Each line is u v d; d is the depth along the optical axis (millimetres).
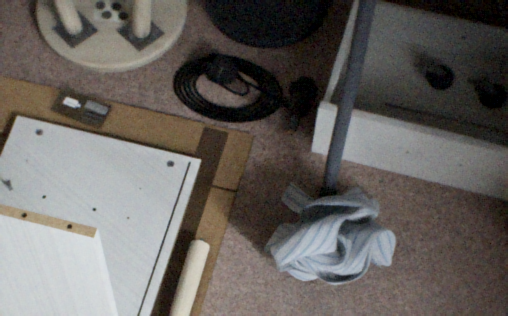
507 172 1877
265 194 1963
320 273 1827
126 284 1867
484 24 2006
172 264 1900
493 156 1850
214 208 1946
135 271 1877
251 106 2038
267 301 1873
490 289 1877
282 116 2034
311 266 1807
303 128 2022
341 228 1850
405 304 1867
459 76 2051
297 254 1772
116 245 1899
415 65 2039
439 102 2023
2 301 1753
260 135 2017
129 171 1963
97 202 1937
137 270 1878
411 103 2013
